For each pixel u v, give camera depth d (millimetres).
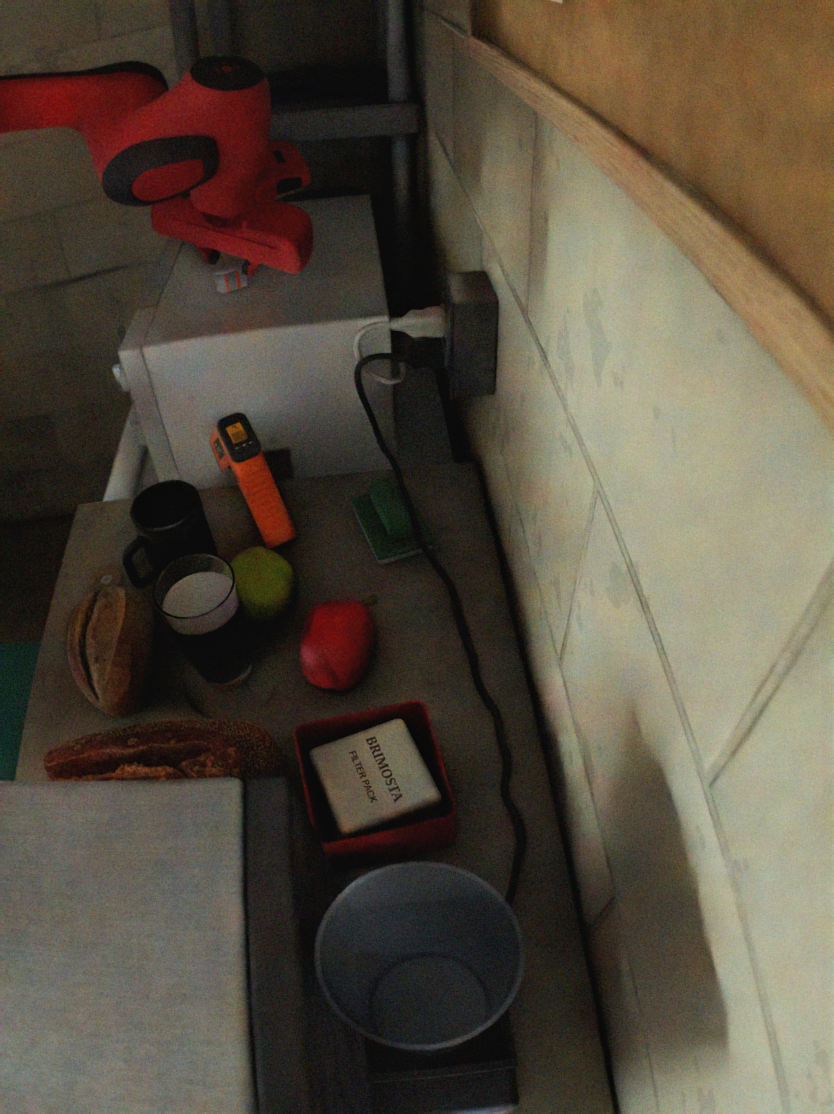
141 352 807
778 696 239
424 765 592
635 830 415
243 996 266
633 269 333
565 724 591
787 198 167
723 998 276
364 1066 423
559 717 612
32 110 521
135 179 562
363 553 841
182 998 262
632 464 377
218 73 534
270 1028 255
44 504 2155
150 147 545
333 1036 322
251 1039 254
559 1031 488
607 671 460
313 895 348
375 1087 432
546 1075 461
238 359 832
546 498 588
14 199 1419
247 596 722
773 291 174
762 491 242
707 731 305
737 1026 257
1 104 478
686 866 331
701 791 313
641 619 387
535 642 691
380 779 582
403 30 944
